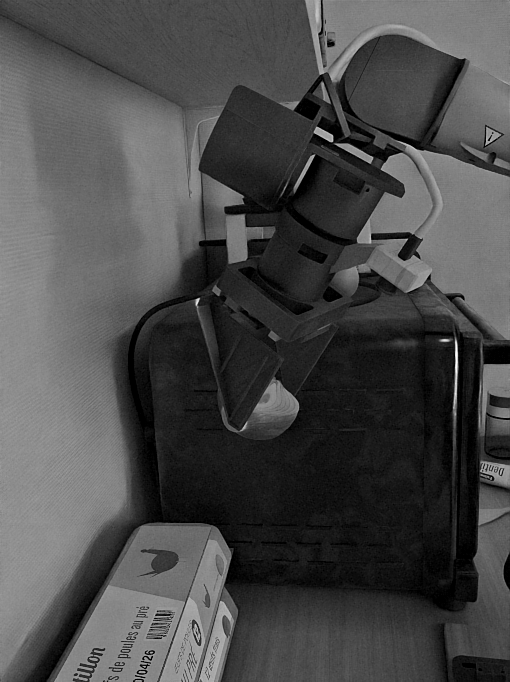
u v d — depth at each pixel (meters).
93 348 0.642
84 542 0.612
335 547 0.682
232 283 0.468
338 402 0.645
